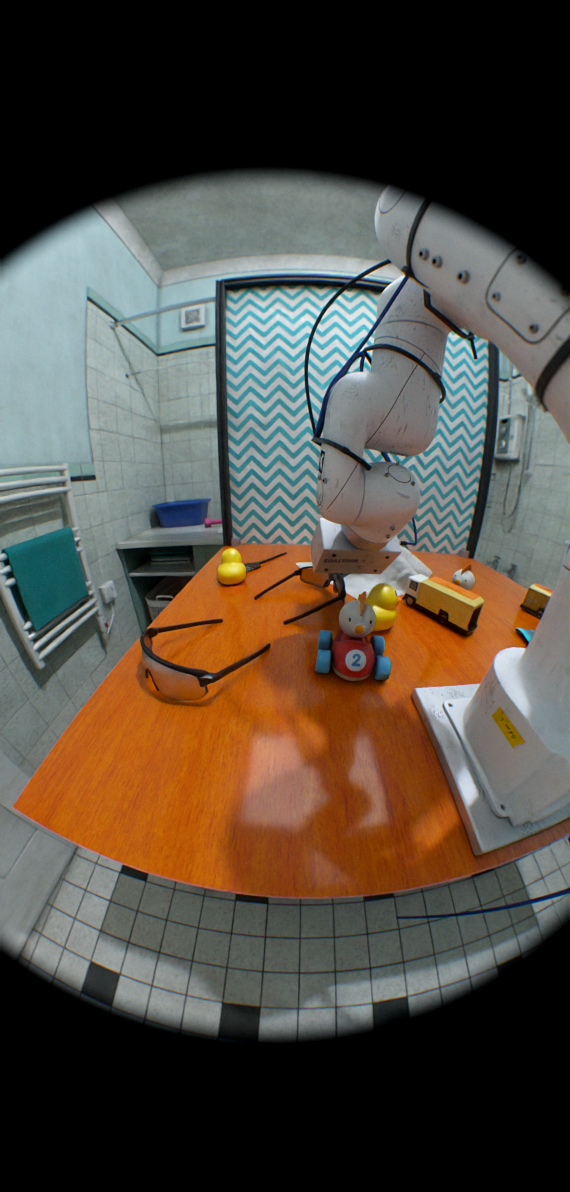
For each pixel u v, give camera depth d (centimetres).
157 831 13.8
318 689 27.7
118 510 114.5
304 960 32.1
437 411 18.6
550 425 79.8
